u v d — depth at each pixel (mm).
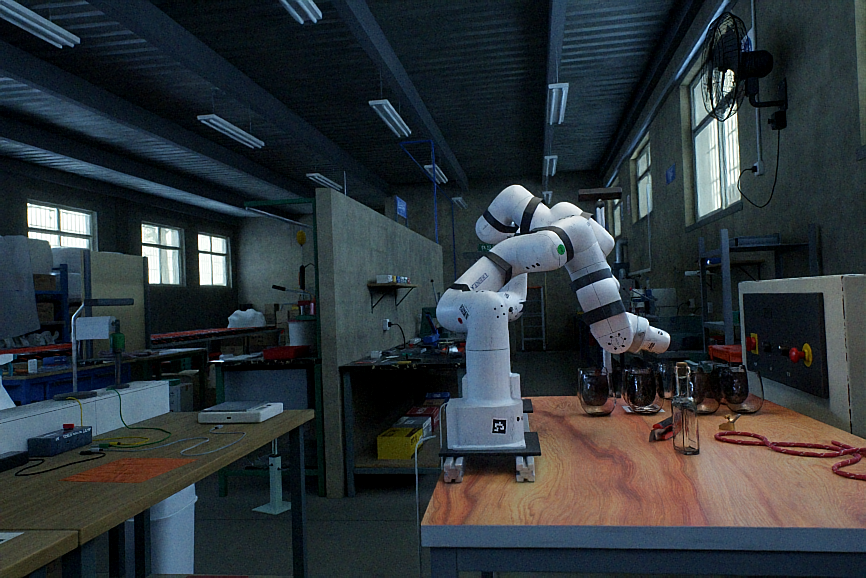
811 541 857
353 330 4484
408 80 7795
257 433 2027
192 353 6462
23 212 11471
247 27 6307
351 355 4410
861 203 3115
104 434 2126
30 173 11535
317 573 2968
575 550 902
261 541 3403
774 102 3993
